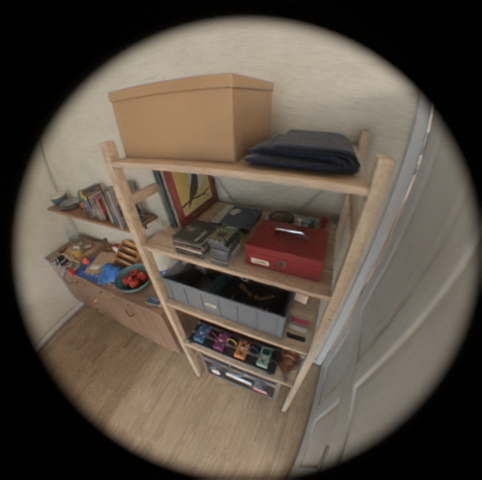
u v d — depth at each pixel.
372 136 0.713
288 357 1.243
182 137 0.533
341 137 0.587
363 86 0.629
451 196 0.437
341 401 0.852
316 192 0.926
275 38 0.629
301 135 0.581
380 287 0.861
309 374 1.720
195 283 1.094
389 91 0.603
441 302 0.403
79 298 2.053
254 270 0.696
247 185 1.036
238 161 0.544
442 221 0.468
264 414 1.482
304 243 0.666
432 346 0.373
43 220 1.722
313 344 0.774
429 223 0.543
